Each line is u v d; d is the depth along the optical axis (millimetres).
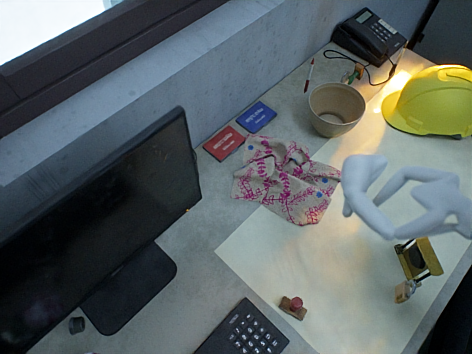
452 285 862
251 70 1025
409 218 950
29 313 618
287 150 1000
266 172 980
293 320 812
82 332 791
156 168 649
